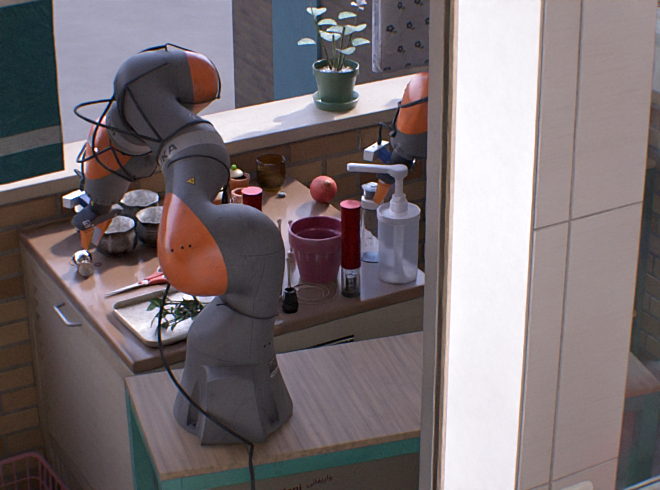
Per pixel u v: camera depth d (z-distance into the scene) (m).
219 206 2.863
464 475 2.163
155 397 3.089
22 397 4.058
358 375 3.165
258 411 2.898
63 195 3.889
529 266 1.900
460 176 1.995
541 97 1.795
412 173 4.427
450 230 2.049
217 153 2.943
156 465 2.868
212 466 2.863
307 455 2.918
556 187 1.861
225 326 2.902
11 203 3.825
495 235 1.951
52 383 3.907
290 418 3.014
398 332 3.570
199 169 2.903
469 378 2.091
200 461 2.875
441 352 2.145
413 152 3.483
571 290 1.943
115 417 3.460
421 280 3.575
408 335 3.319
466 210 2.001
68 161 3.946
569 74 1.802
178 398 3.008
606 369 2.036
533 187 1.852
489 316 2.008
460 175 1.995
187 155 2.919
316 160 4.245
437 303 2.144
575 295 1.951
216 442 2.921
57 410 3.931
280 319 3.406
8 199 3.795
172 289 3.519
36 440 4.133
